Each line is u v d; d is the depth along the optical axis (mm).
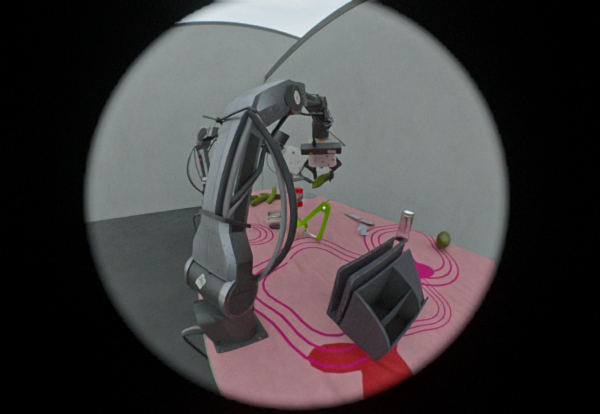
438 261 315
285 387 91
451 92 472
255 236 530
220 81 2563
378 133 1097
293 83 194
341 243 488
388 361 108
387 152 1063
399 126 919
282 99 175
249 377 101
